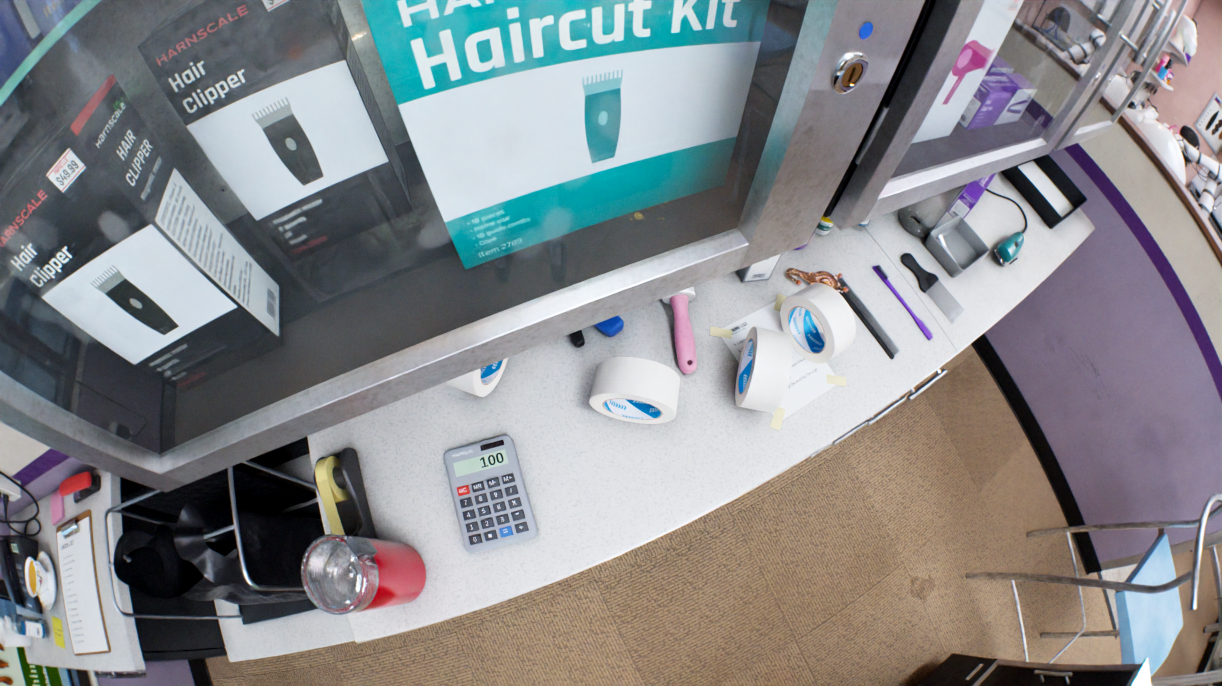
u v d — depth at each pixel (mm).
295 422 256
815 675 1090
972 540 1266
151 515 593
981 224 836
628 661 1146
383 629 465
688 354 644
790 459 589
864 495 1387
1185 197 534
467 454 572
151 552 544
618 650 1164
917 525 1318
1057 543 1196
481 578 510
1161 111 1631
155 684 654
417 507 552
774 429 611
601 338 681
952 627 1110
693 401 633
